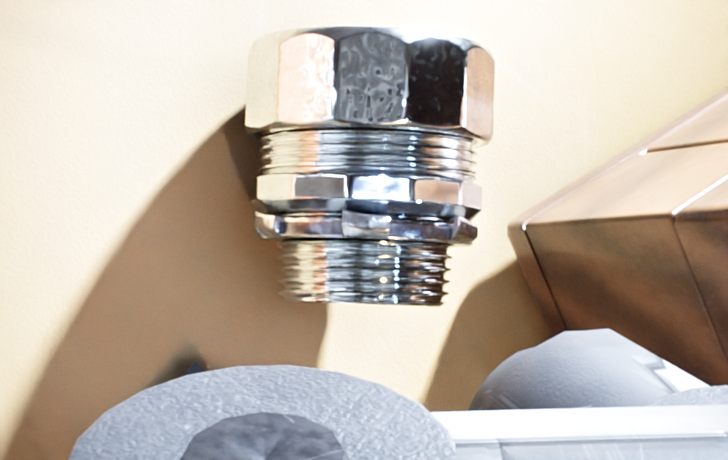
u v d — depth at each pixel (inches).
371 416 3.68
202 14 9.84
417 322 10.56
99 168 9.44
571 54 11.33
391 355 10.44
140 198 9.57
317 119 8.81
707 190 9.34
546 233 10.26
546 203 10.70
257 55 9.21
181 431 3.61
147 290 9.57
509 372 6.42
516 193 11.02
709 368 9.53
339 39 8.78
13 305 9.14
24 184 9.20
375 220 8.77
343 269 8.96
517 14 11.09
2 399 9.08
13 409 9.11
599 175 10.87
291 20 10.16
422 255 9.05
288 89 8.92
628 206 9.70
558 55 11.27
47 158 9.28
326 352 10.19
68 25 9.38
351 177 8.79
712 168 9.69
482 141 9.35
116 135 9.51
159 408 3.70
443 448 3.55
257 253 9.97
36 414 9.18
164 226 9.65
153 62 9.65
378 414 3.69
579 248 10.04
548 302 10.62
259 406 3.71
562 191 10.83
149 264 9.58
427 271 9.12
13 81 9.19
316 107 8.82
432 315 10.62
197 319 9.73
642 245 9.51
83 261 9.37
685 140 10.70
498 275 10.92
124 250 9.50
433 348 10.62
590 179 10.85
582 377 6.21
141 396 3.75
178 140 9.72
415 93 8.80
